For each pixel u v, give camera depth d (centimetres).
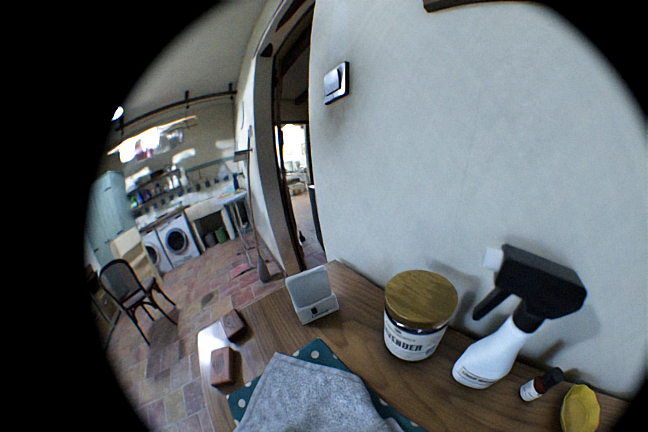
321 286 26.2
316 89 27.5
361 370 20.1
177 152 122.8
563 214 11.1
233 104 164.7
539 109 8.4
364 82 19.9
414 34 10.7
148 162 78.7
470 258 21.7
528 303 9.3
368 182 29.4
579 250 10.5
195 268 155.1
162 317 72.2
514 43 5.2
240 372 16.3
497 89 10.2
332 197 39.3
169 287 111.3
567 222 11.0
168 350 50.2
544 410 9.0
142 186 80.1
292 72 144.4
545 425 7.0
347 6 10.2
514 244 16.6
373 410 13.8
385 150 24.0
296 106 261.6
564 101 5.8
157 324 62.5
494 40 6.3
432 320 15.2
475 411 13.0
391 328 18.6
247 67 65.1
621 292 6.0
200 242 187.6
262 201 114.8
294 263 148.7
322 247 206.4
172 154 115.8
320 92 27.1
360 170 29.5
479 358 14.0
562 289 7.3
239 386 14.2
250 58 55.2
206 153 171.2
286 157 513.6
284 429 10.0
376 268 38.0
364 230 35.6
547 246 13.5
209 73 60.8
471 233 20.3
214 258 180.8
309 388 16.2
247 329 23.6
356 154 28.4
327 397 15.5
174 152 117.7
